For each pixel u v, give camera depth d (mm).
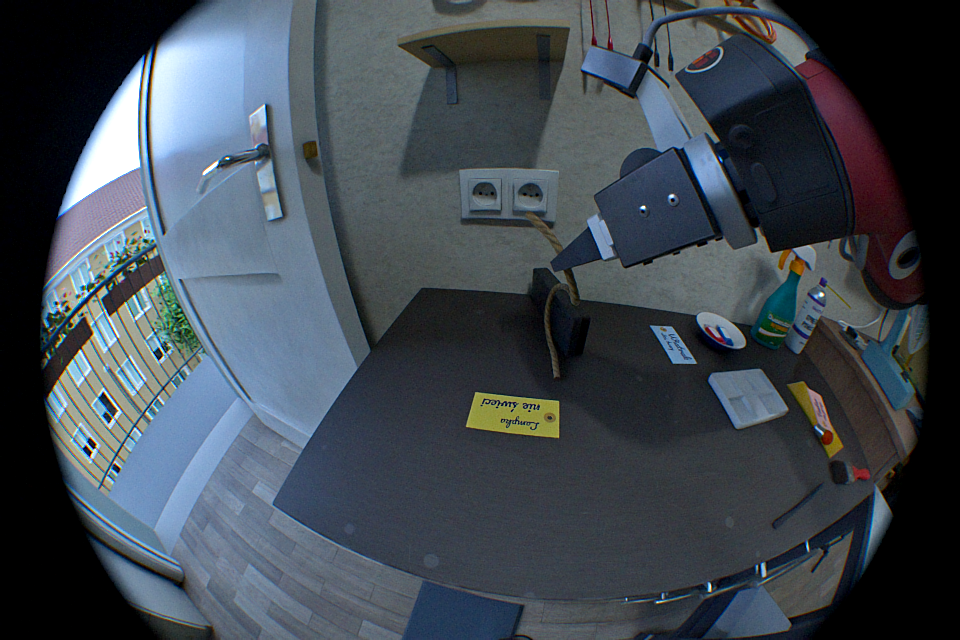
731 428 225
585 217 380
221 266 346
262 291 366
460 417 275
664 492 187
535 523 183
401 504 197
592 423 260
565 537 171
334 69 258
